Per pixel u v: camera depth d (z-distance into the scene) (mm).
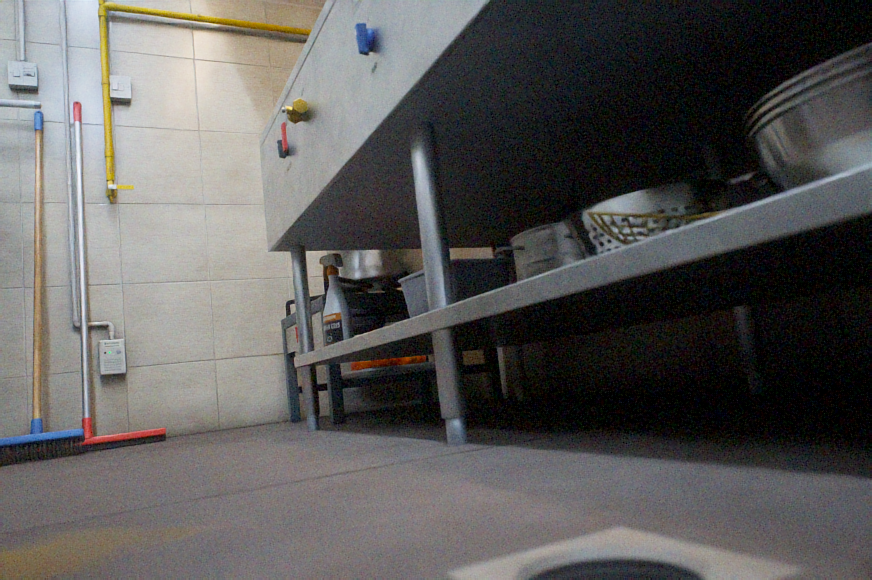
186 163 2497
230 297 2478
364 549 408
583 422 1073
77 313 2239
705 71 955
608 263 611
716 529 362
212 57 2614
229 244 2511
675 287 727
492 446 886
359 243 1834
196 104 2554
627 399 1504
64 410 2183
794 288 957
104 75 2381
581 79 933
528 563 341
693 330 1517
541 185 1459
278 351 2518
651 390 1646
